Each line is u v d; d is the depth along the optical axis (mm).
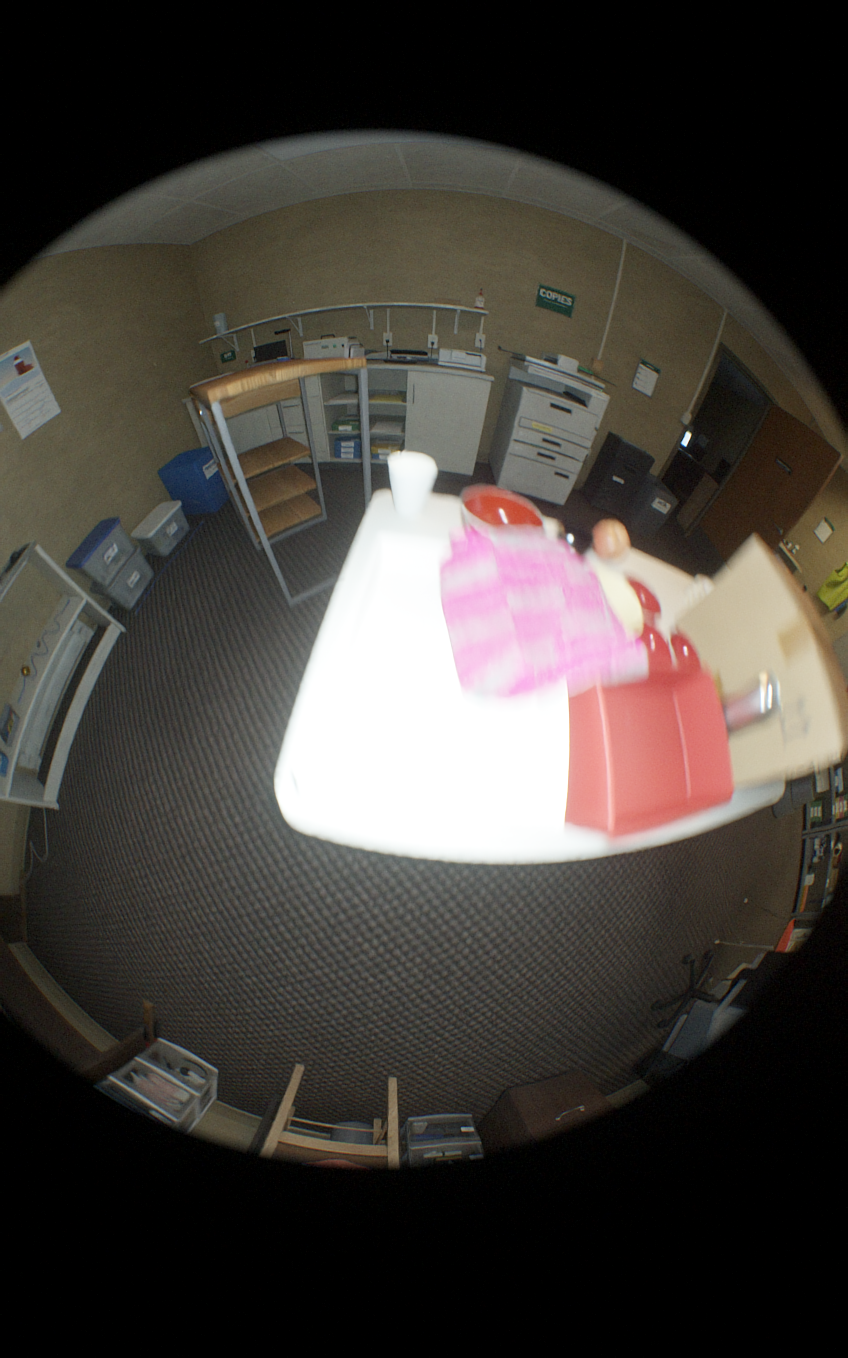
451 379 1172
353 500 1750
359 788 261
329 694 262
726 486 1031
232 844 794
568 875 683
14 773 619
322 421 1580
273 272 735
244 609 1308
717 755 176
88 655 1204
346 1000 482
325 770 270
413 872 757
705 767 192
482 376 1089
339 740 285
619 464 1392
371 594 376
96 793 820
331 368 550
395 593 380
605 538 383
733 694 177
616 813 221
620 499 1641
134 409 1017
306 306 1051
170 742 977
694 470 2011
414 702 304
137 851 723
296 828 838
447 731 287
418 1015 433
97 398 710
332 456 1911
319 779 265
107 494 1133
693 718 236
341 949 607
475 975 519
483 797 250
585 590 278
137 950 462
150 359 876
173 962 478
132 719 1020
